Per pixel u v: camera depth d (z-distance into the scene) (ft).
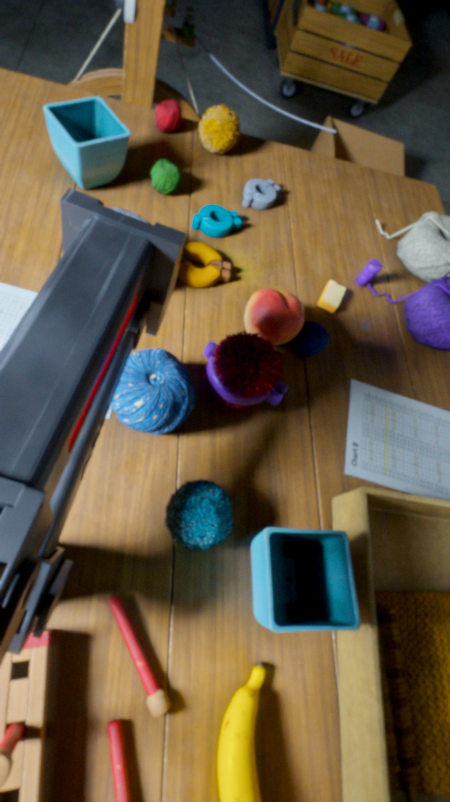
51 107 1.847
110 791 1.144
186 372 1.584
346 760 1.281
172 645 1.329
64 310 0.774
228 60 7.587
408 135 8.075
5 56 6.076
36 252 1.838
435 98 9.075
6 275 1.751
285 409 1.815
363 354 2.067
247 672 1.349
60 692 1.208
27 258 1.813
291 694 1.354
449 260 2.238
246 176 2.433
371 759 1.181
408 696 1.381
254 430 1.733
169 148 2.367
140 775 1.174
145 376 1.485
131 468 1.537
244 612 1.424
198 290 1.977
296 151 2.669
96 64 6.542
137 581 1.382
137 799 1.151
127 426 1.530
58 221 1.943
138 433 1.601
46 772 1.128
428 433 1.952
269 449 1.713
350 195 2.612
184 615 1.374
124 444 1.569
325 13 6.275
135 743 1.201
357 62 6.850
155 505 1.502
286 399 1.839
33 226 1.895
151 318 1.116
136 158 2.262
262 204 2.299
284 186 2.483
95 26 6.983
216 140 2.317
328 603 1.354
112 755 1.152
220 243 2.147
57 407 0.680
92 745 1.176
